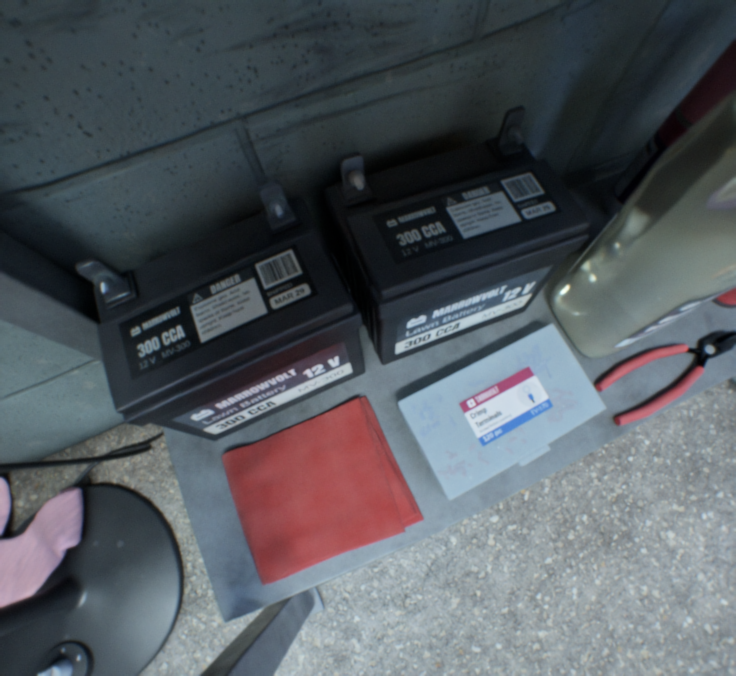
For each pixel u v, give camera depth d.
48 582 0.506
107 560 0.516
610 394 0.399
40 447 0.550
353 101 0.265
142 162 0.241
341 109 0.267
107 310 0.270
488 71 0.286
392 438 0.392
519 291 0.350
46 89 0.193
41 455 0.576
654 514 0.550
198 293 0.257
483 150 0.305
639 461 0.573
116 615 0.499
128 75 0.198
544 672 0.497
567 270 0.441
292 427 0.393
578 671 0.496
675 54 0.361
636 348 0.413
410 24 0.232
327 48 0.225
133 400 0.238
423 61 0.257
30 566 0.510
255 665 0.295
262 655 0.314
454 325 0.373
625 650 0.502
